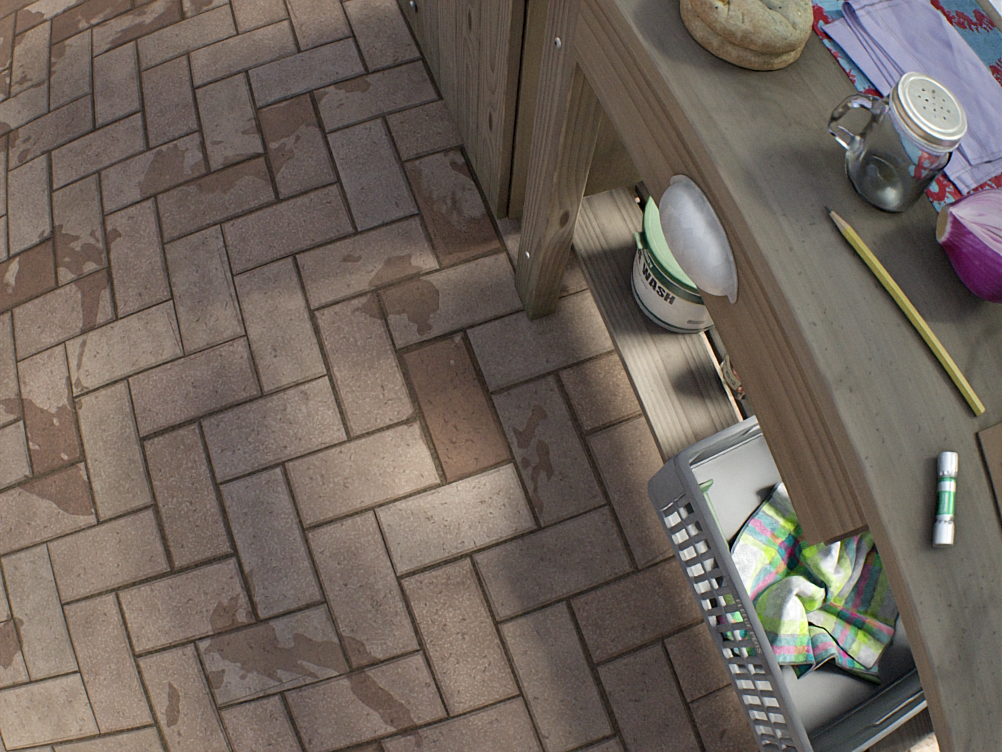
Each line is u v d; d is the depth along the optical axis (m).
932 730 0.887
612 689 1.120
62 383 1.243
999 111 0.490
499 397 1.259
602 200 1.121
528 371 1.273
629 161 1.225
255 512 1.189
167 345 1.269
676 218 0.551
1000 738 0.357
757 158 0.471
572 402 1.259
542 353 1.283
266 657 1.119
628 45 0.566
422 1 1.230
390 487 1.210
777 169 0.469
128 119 1.419
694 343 1.056
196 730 1.076
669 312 1.009
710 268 0.540
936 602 0.386
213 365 1.261
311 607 1.151
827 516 0.508
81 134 1.410
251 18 1.504
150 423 1.227
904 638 0.922
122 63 1.467
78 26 1.511
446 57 1.207
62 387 1.241
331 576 1.163
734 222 0.472
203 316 1.288
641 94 0.580
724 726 1.102
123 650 1.108
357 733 1.089
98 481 1.193
